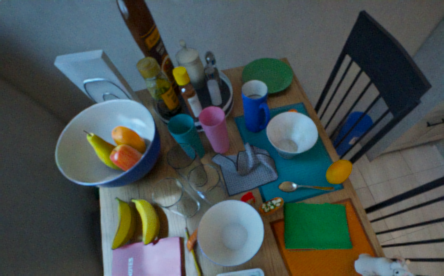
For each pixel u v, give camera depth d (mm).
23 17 363
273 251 341
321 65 705
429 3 572
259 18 500
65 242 509
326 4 508
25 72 451
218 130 318
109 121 351
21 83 470
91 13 392
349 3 519
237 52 574
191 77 376
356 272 327
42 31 392
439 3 579
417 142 1125
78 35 420
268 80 455
